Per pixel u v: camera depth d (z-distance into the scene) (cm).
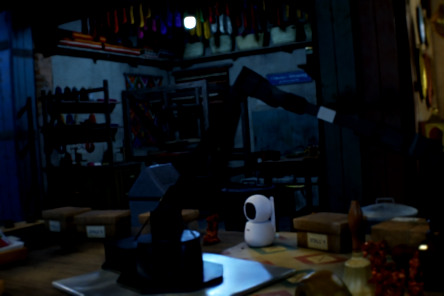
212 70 681.6
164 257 90.6
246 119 657.9
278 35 611.4
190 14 455.8
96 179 526.9
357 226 81.2
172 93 708.3
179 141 630.8
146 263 91.9
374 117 332.9
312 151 399.0
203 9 513.9
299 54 624.1
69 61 552.1
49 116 524.7
